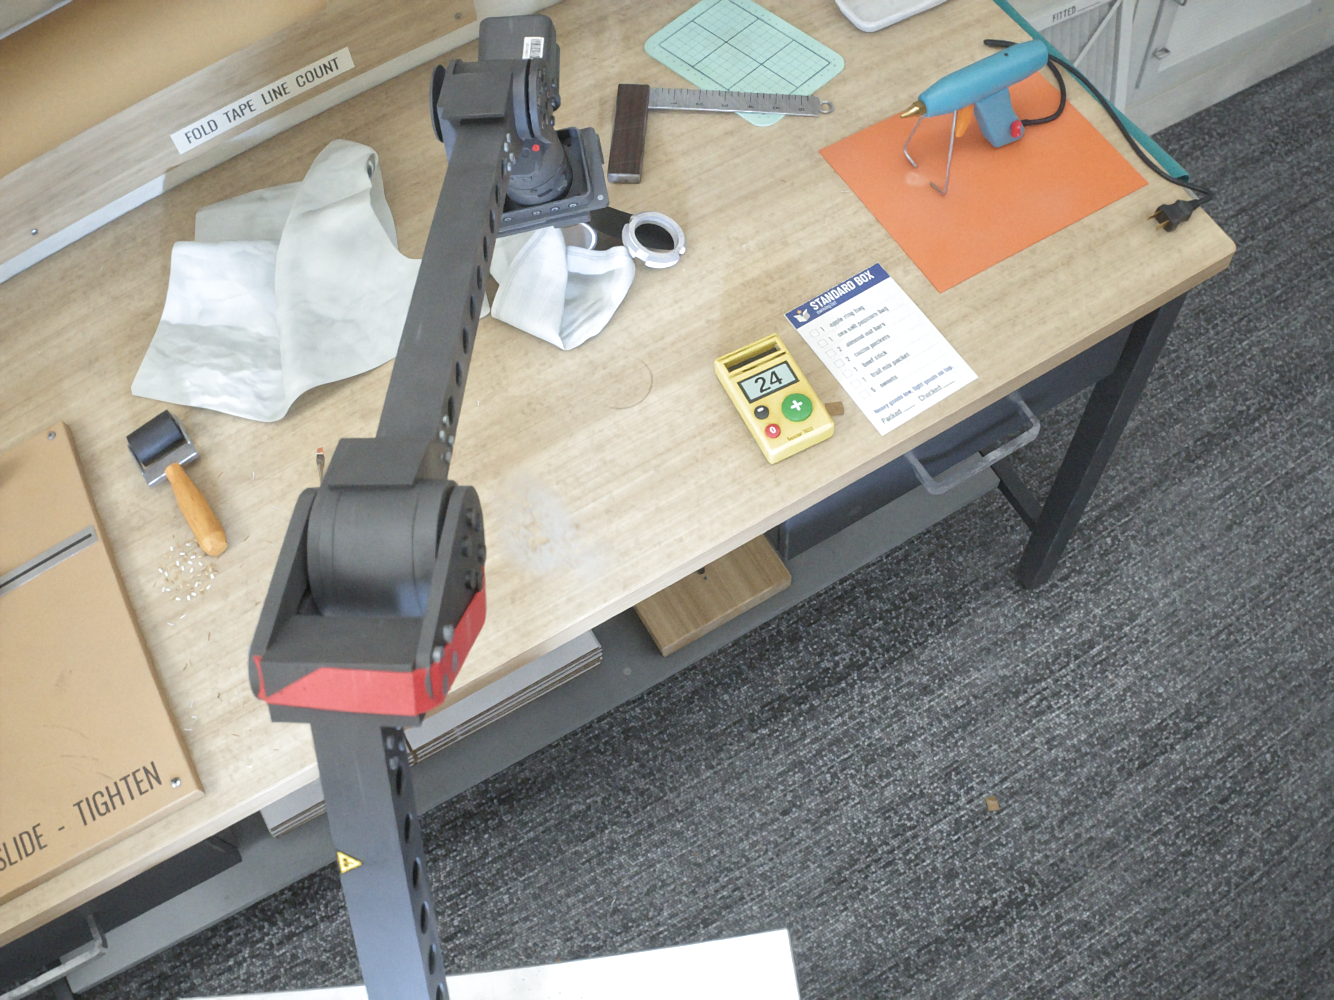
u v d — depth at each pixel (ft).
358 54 4.090
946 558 6.414
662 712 6.155
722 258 3.859
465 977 2.893
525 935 5.710
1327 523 6.347
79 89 2.896
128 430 3.731
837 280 3.798
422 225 3.995
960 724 6.028
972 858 5.736
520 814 5.970
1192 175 7.421
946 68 4.166
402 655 1.744
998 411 4.064
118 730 3.240
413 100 4.249
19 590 3.445
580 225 3.915
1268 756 5.827
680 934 5.673
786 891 5.732
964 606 6.293
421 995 1.947
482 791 6.030
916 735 6.020
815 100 4.110
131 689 3.291
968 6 4.300
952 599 6.314
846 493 3.929
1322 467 6.493
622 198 3.988
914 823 5.831
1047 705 6.037
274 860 5.295
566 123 4.148
